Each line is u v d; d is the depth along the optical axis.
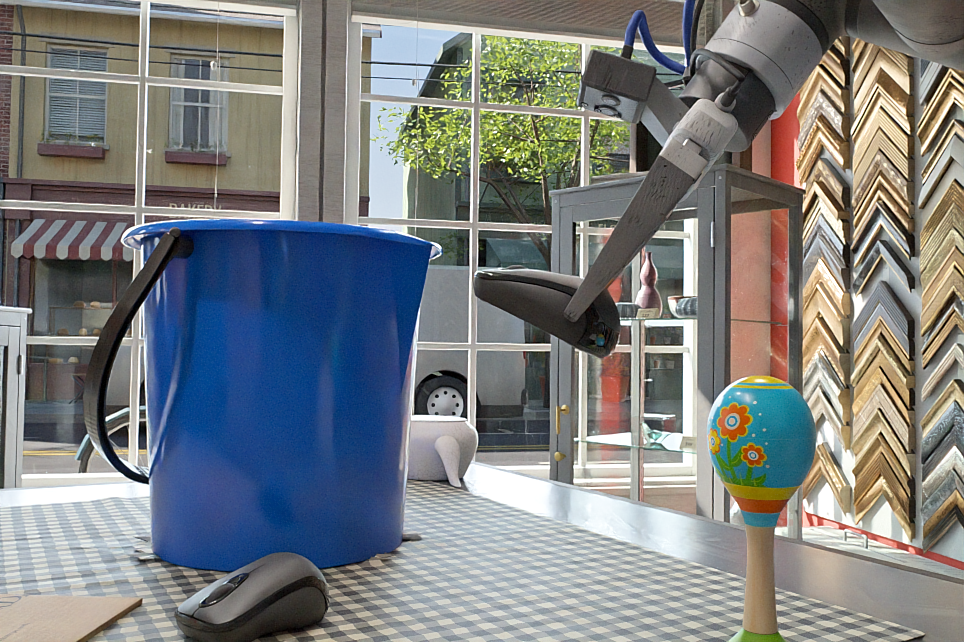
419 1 2.729
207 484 0.658
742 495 0.456
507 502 0.984
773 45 0.501
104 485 1.067
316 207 2.598
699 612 0.570
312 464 0.663
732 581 0.651
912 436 2.226
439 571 0.667
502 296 0.505
